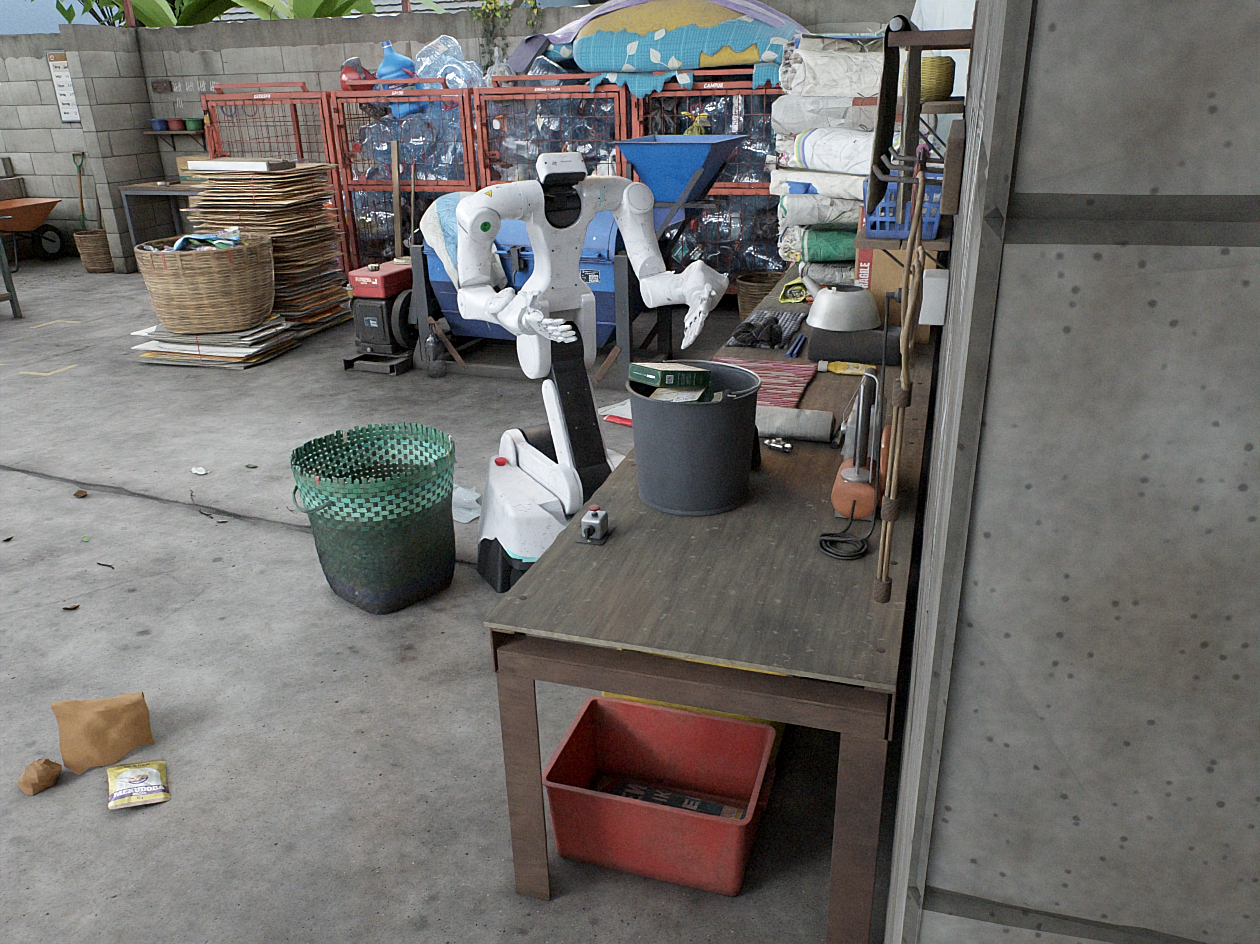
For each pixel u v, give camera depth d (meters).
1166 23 0.204
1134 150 0.214
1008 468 0.247
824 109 3.535
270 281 5.721
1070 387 0.235
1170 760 0.263
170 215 9.045
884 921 1.869
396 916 1.910
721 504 2.094
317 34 7.959
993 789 0.286
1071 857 0.284
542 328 2.312
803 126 3.564
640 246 2.772
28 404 5.104
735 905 1.914
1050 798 0.280
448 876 2.002
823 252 3.389
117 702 2.396
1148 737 0.263
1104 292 0.225
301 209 6.257
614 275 4.845
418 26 7.672
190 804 2.223
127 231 8.592
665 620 1.698
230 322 5.556
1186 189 0.213
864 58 3.677
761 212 6.363
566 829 1.994
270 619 2.985
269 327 5.852
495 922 1.890
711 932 1.855
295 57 8.098
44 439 4.584
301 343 6.085
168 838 2.124
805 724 1.587
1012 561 0.256
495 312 2.482
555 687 2.613
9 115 9.229
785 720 1.596
